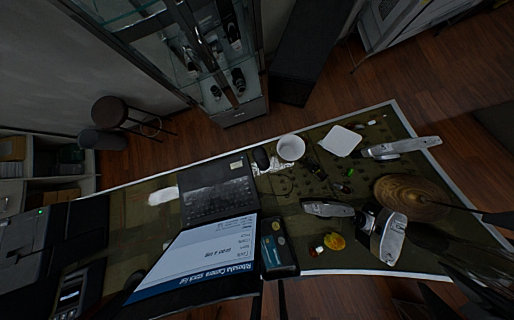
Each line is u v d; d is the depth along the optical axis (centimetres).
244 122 151.5
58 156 191.7
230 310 130.0
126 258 55.9
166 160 168.0
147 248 54.7
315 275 91.7
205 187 50.8
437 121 116.2
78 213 53.7
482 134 111.4
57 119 148.2
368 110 44.0
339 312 113.7
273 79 114.1
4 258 49.2
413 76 123.2
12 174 144.5
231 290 25.5
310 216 43.3
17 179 142.3
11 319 53.5
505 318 21.4
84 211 54.9
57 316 52.2
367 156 36.0
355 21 120.5
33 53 96.5
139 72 112.2
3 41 91.5
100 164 187.5
